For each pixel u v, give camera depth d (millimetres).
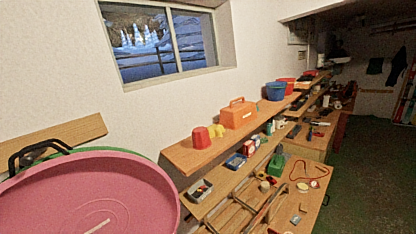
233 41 840
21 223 308
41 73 349
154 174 506
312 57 2035
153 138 616
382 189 1615
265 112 872
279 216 901
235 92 927
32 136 348
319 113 2041
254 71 1030
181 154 589
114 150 424
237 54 871
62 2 346
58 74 373
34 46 330
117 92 488
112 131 501
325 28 2344
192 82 694
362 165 2029
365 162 2069
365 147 2377
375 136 2601
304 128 1729
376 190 1623
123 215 477
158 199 548
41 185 323
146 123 583
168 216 561
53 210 351
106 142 494
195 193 728
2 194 260
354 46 3144
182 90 666
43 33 335
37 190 320
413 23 2343
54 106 381
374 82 3101
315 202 934
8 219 289
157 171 475
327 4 859
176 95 650
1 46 293
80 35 387
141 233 524
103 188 430
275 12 1088
